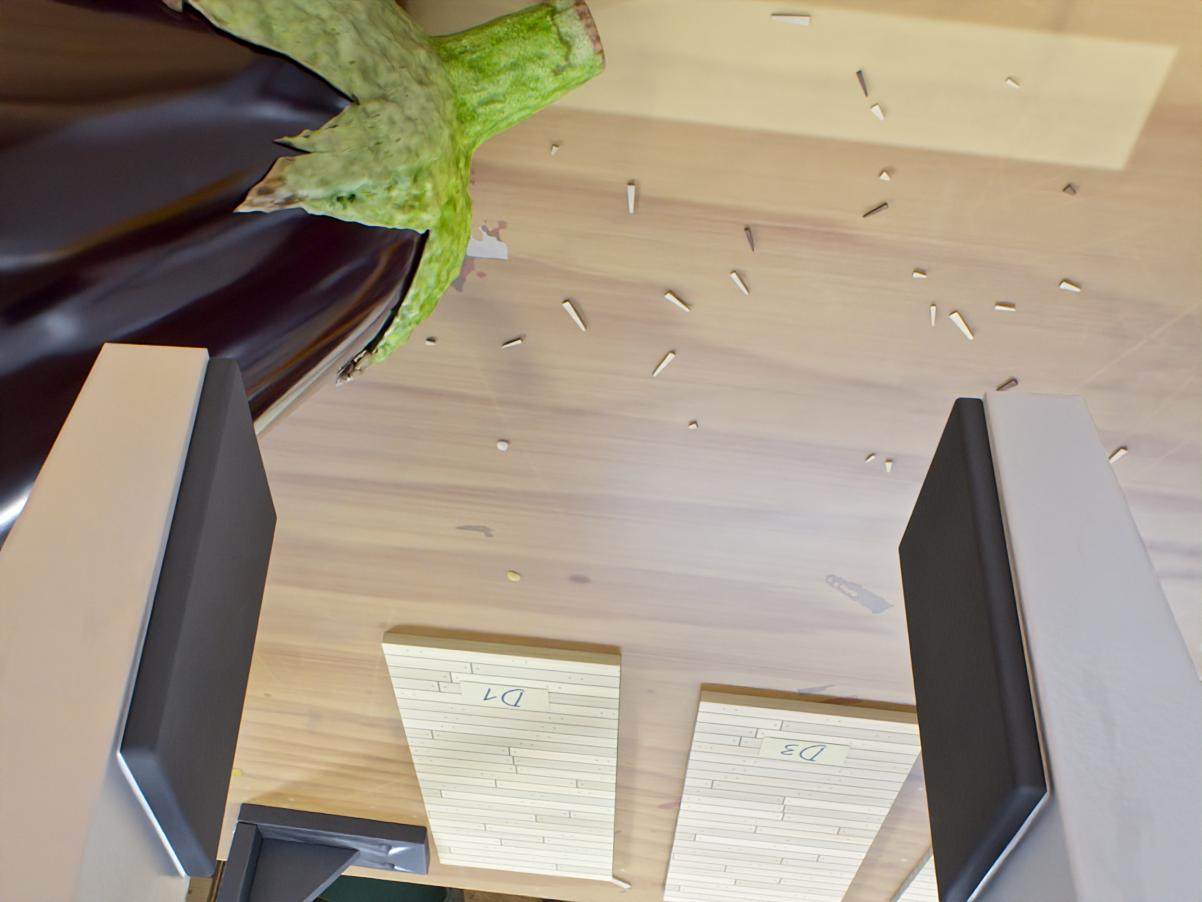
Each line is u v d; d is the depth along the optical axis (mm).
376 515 312
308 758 436
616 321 249
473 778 427
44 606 77
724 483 288
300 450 294
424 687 376
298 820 473
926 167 213
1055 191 214
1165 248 222
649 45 199
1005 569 83
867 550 304
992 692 80
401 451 290
